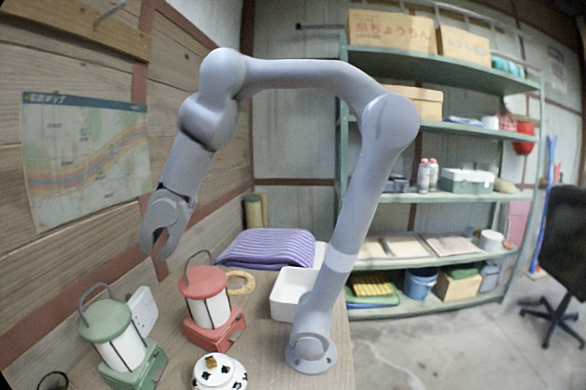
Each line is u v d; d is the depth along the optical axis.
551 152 1.207
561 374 0.405
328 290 0.292
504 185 1.086
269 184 1.593
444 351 0.934
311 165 1.541
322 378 0.301
